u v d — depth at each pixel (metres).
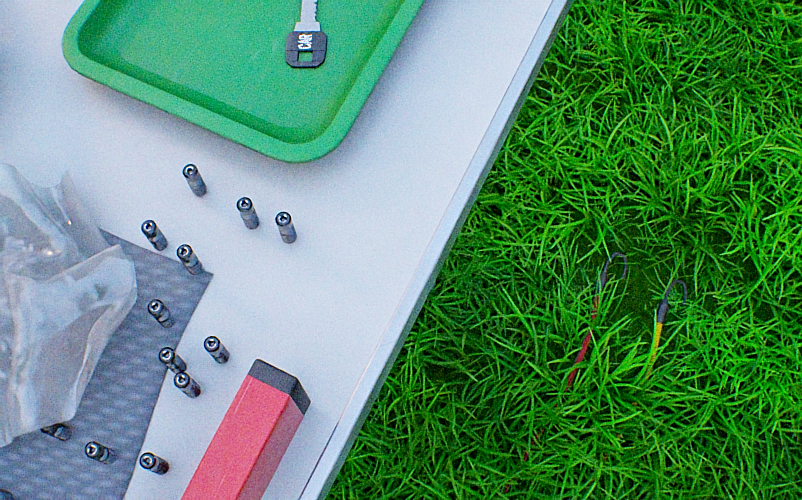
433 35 0.507
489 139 0.484
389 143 0.484
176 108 0.467
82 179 0.479
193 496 0.370
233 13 0.509
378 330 0.449
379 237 0.466
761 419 1.096
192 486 0.372
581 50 1.247
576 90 1.284
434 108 0.491
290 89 0.491
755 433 1.101
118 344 0.446
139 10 0.511
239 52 0.499
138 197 0.475
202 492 0.371
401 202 0.472
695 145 1.248
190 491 0.371
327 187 0.476
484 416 1.129
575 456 1.080
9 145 0.487
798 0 1.345
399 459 1.084
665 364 1.131
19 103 0.496
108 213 0.472
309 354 0.445
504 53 0.503
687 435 1.066
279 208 0.472
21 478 0.422
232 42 0.502
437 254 0.462
